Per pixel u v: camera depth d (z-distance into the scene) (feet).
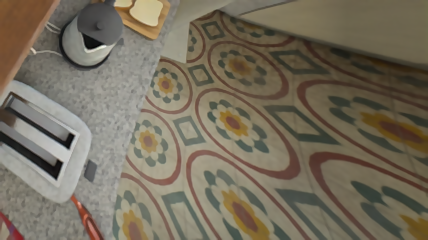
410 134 5.354
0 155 1.508
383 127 5.350
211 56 5.579
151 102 5.080
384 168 5.126
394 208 4.960
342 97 5.472
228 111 5.141
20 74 2.311
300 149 5.055
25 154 1.592
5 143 1.557
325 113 5.331
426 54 5.193
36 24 0.739
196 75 5.377
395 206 4.970
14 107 1.832
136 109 2.249
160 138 4.823
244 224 4.577
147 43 2.520
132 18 2.551
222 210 4.581
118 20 1.822
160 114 4.997
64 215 1.930
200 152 4.810
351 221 4.821
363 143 5.220
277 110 5.253
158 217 4.422
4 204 1.930
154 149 4.742
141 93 2.311
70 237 1.903
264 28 5.945
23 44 0.711
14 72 0.700
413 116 5.464
